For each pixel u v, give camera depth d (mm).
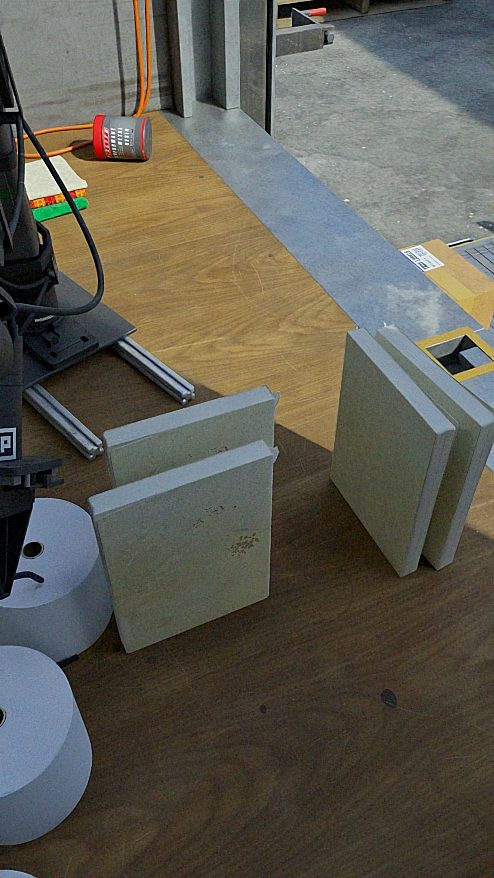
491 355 1013
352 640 720
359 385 723
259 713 670
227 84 1541
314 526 815
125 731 660
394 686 688
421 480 667
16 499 547
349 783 628
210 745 651
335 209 1288
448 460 656
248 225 1252
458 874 581
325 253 1192
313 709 673
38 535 687
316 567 778
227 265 1169
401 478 701
